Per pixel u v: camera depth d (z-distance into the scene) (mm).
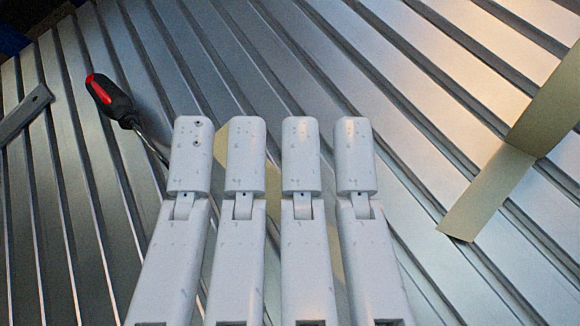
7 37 621
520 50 231
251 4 362
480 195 204
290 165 109
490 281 195
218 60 344
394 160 242
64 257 292
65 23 453
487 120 230
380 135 240
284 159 111
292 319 80
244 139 112
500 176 204
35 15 2106
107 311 257
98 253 282
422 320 188
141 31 388
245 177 107
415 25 268
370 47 274
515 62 229
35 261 301
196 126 113
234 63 318
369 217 106
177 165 108
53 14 2047
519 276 182
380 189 225
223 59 325
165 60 353
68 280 281
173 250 92
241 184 106
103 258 279
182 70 352
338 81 271
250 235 96
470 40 248
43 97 391
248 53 334
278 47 307
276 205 169
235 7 350
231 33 336
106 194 305
